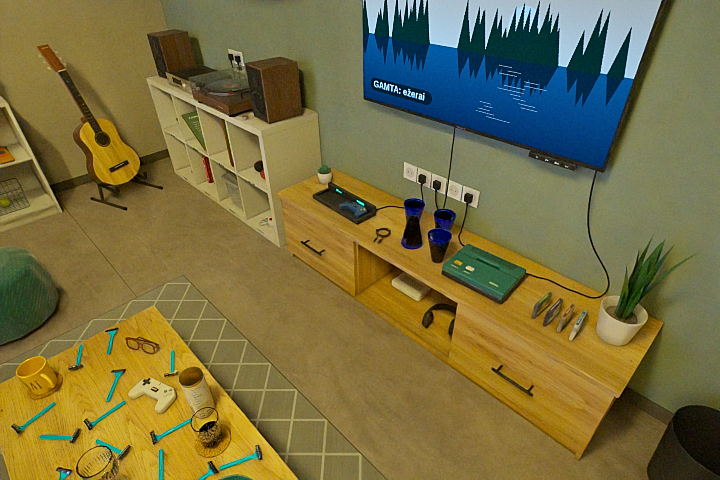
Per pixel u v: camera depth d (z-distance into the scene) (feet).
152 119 11.865
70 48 9.929
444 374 6.277
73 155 10.880
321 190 7.730
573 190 5.145
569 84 4.428
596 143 4.484
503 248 6.233
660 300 4.957
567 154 4.754
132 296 7.758
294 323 7.150
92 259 8.670
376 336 6.888
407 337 6.859
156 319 5.343
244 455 3.930
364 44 6.202
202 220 9.778
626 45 3.931
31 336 7.023
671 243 4.611
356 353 6.618
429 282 5.668
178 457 3.926
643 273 4.286
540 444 5.401
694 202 4.294
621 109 4.182
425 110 5.916
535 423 5.405
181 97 9.203
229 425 4.172
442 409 5.820
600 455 5.275
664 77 4.036
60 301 7.686
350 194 7.225
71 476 3.805
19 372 4.371
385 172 7.441
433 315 6.890
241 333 6.968
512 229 6.027
